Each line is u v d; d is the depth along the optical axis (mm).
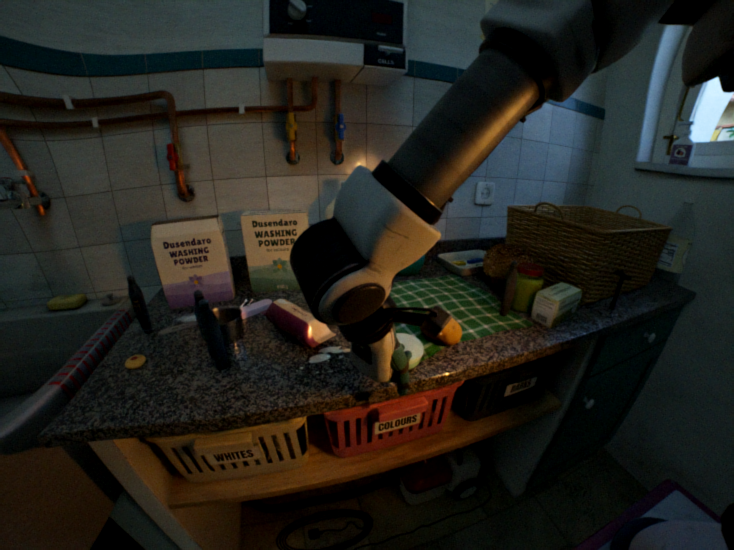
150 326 555
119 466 401
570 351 756
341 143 770
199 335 564
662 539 191
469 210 1024
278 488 558
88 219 654
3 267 616
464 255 1028
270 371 477
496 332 601
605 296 748
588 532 837
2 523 323
